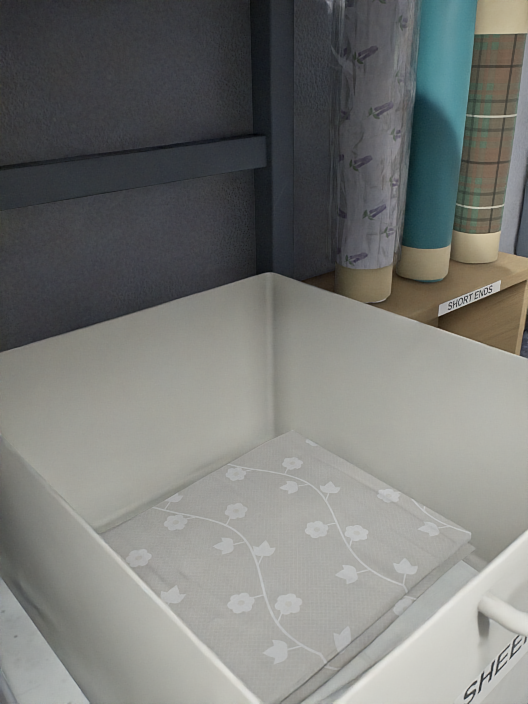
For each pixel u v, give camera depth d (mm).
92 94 744
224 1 812
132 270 850
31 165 666
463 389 640
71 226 778
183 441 798
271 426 893
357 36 804
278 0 777
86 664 508
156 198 839
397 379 701
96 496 735
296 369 825
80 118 744
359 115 840
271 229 889
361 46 806
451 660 361
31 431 658
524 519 627
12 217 730
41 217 751
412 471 721
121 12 735
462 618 350
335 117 992
